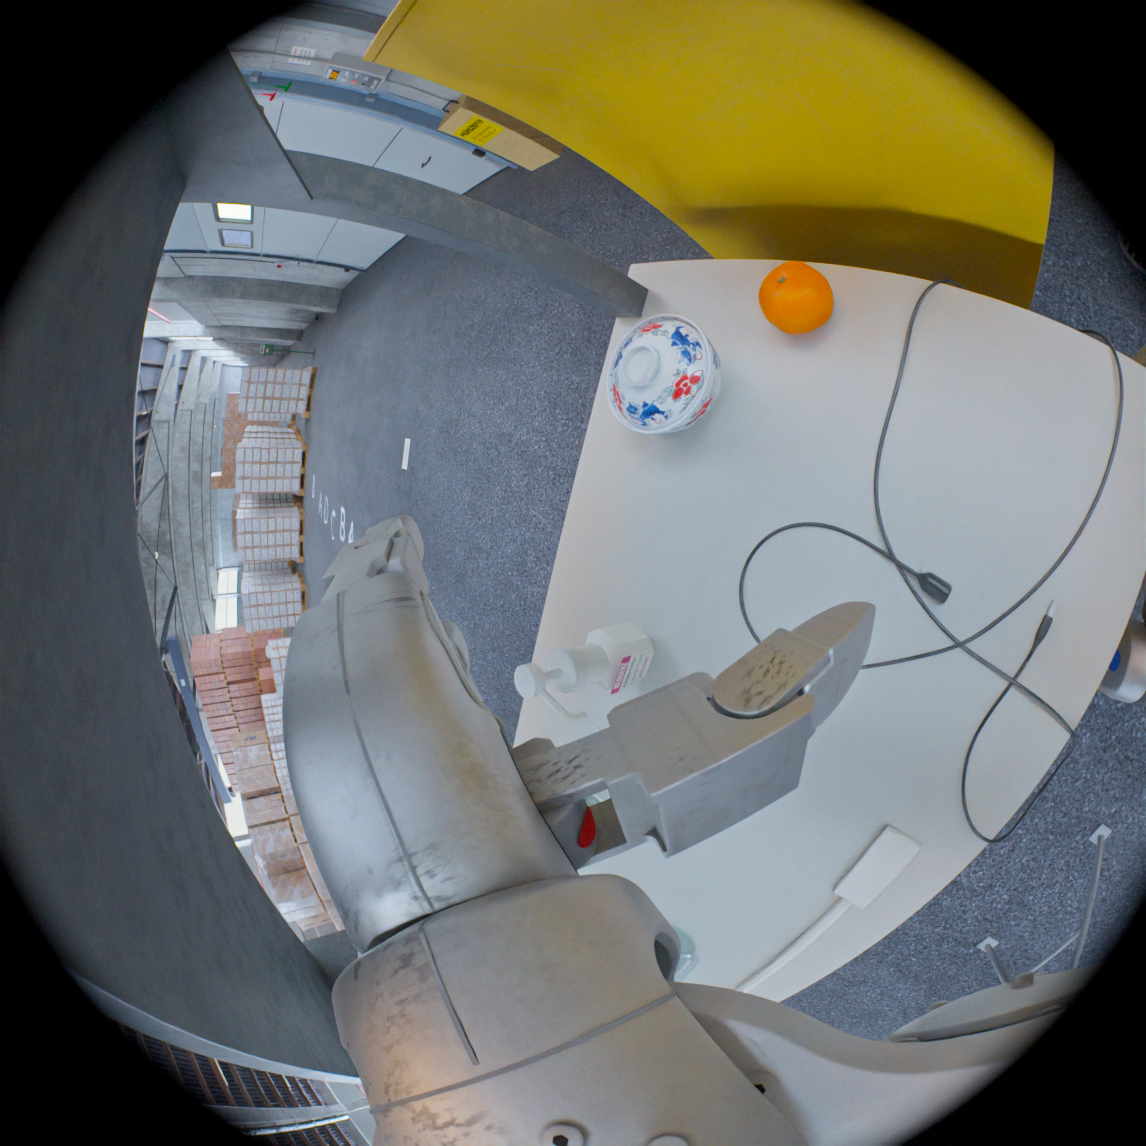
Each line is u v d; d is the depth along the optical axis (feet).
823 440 1.017
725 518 1.275
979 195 0.411
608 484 1.619
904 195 0.610
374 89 2.996
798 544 1.109
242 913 0.745
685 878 1.458
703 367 1.039
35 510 0.194
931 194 0.536
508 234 0.949
